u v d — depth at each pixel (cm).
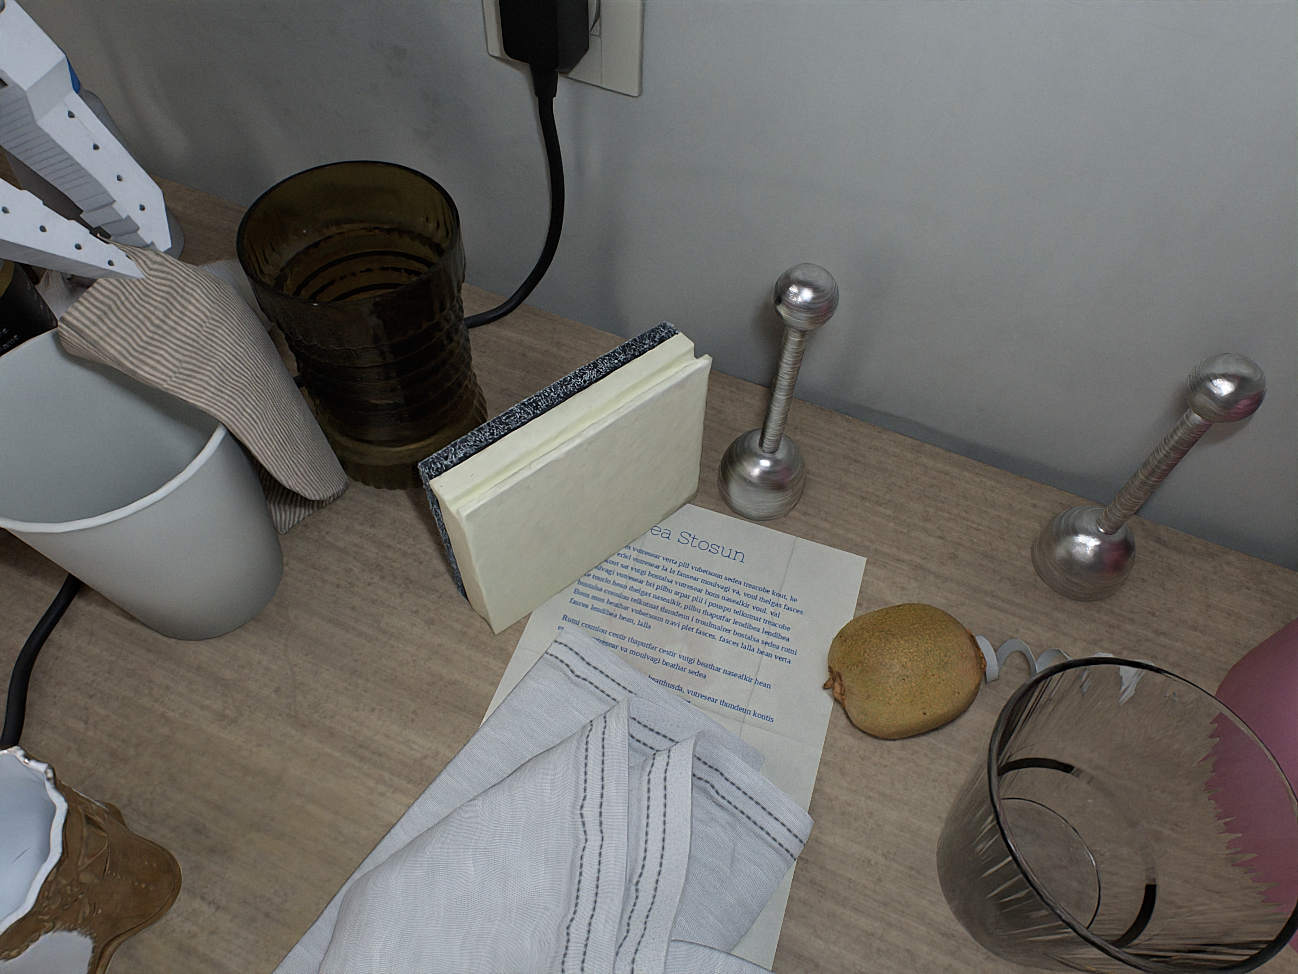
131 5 45.9
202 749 33.9
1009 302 38.3
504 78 40.0
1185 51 28.6
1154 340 36.9
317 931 30.2
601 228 44.5
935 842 33.0
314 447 33.9
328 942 30.0
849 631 34.1
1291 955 31.4
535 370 45.1
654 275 45.5
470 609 37.6
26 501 31.3
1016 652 37.4
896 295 40.4
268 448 30.3
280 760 33.8
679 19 34.6
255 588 35.5
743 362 47.7
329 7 40.9
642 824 30.4
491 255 49.3
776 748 34.7
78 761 33.5
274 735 34.3
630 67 36.4
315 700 35.1
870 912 31.6
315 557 38.7
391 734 34.5
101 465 34.6
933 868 32.5
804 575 39.0
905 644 32.8
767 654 36.9
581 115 39.9
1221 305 34.6
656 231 43.2
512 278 50.0
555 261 47.6
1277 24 27.1
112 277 28.3
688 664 36.5
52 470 32.7
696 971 27.6
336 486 34.7
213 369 29.1
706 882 30.8
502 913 28.6
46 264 27.0
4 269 31.4
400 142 45.6
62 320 27.5
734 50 34.7
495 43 38.1
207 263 42.1
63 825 25.1
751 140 37.4
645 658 36.6
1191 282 34.4
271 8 42.4
